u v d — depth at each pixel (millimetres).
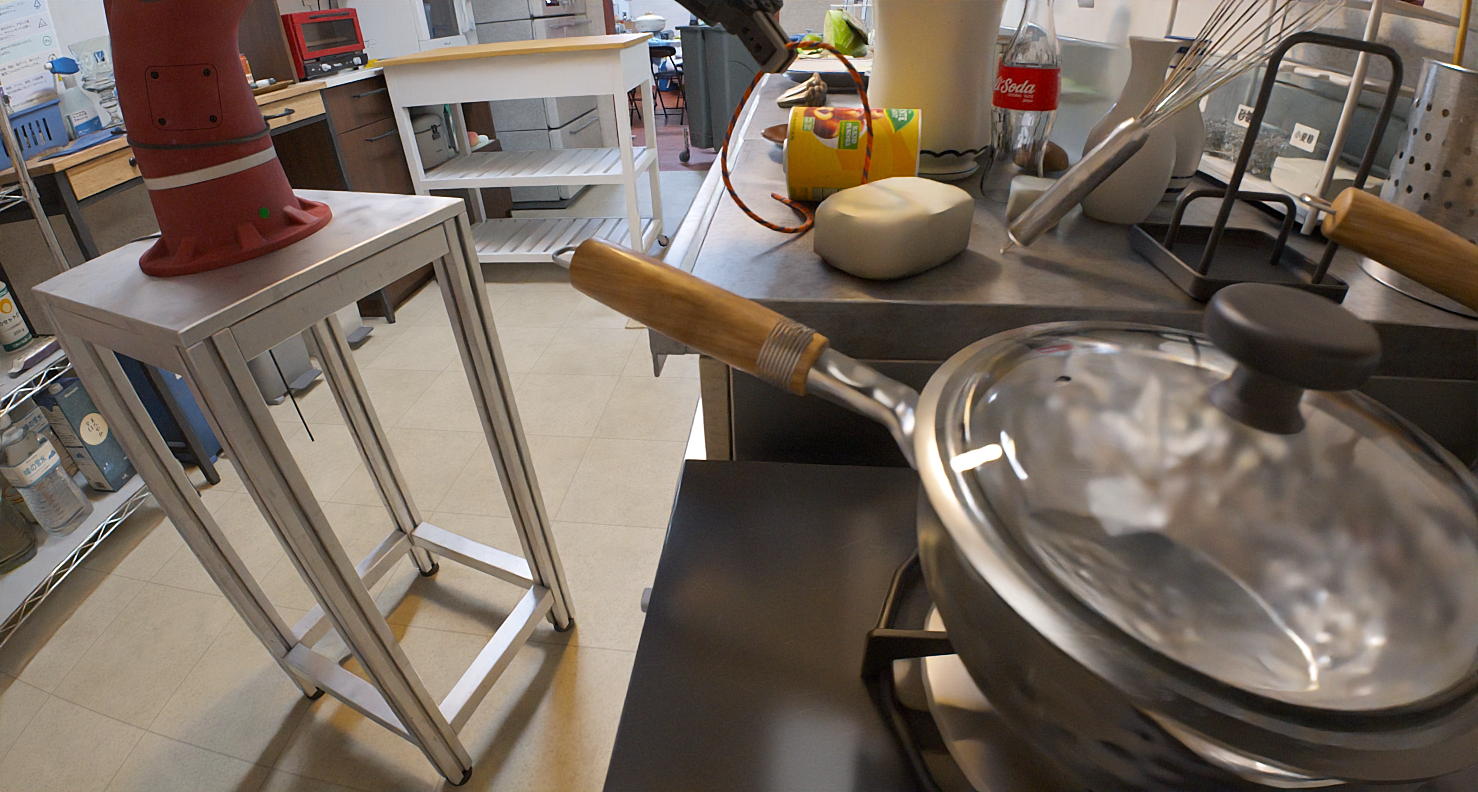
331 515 1388
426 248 669
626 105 2062
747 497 329
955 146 528
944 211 364
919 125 444
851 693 234
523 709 989
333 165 1974
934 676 235
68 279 574
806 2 3311
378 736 944
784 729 223
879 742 217
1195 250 394
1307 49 554
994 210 481
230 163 555
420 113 2763
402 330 2191
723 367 384
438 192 2544
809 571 286
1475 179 285
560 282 2496
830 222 373
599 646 1091
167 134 507
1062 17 1180
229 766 883
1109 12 984
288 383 1835
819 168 464
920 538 195
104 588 1185
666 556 296
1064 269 378
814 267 391
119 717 934
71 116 1286
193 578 1220
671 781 208
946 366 220
